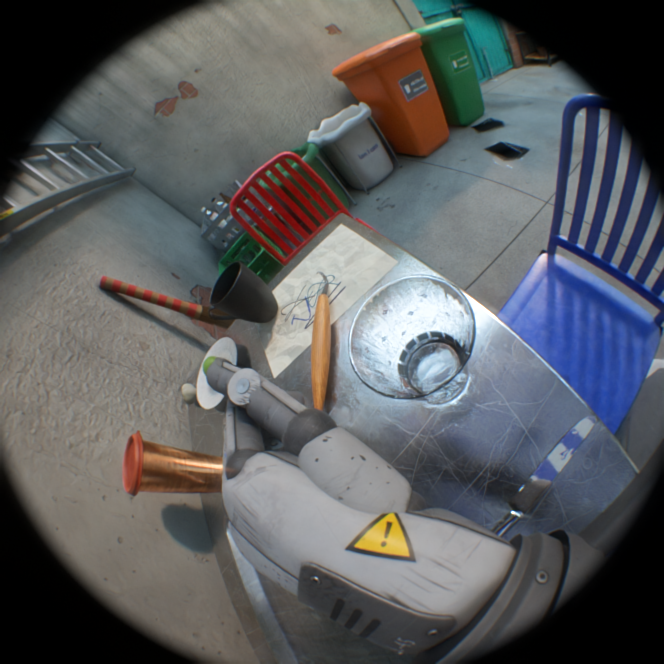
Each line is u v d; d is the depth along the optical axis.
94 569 0.129
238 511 0.054
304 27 0.877
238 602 0.215
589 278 0.362
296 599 0.184
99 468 0.259
